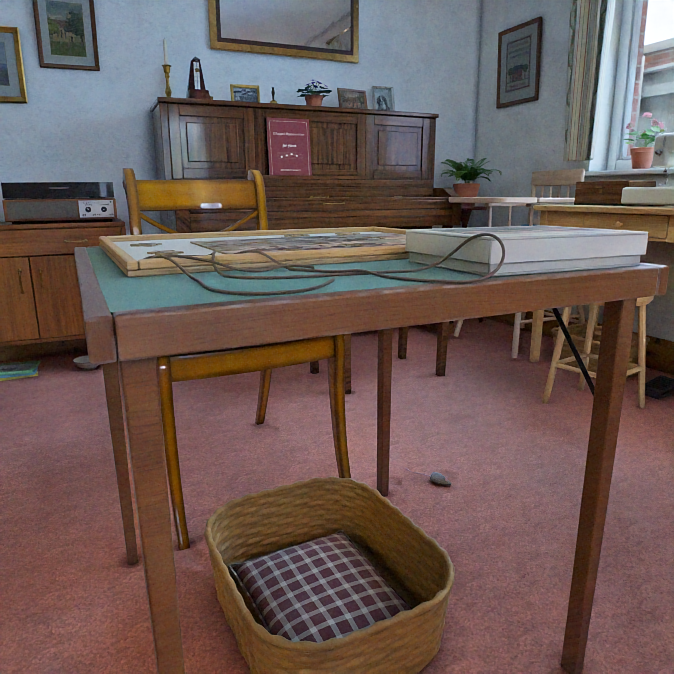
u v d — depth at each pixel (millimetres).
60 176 2651
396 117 2910
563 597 1090
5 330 2318
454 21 3293
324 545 1161
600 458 804
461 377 2429
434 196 3001
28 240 2276
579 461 1653
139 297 521
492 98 3346
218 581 1038
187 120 2509
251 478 1568
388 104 3099
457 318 590
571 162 2852
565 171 2749
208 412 2050
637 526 1323
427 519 1363
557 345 2054
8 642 981
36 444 1785
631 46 2609
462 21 3314
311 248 864
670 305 2434
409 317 562
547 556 1217
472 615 1046
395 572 1143
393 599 1016
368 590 1026
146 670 925
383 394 1389
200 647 974
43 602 1082
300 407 2095
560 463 1642
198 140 2543
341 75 3093
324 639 915
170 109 2461
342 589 1027
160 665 556
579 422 1938
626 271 693
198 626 1023
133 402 484
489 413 2025
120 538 1290
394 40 3170
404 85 3259
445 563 975
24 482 1545
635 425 1908
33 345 2758
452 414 2019
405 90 3269
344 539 1201
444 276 645
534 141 3072
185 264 678
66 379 2428
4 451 1735
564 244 663
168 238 1099
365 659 836
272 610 997
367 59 3132
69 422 1961
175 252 816
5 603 1078
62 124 2603
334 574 1068
